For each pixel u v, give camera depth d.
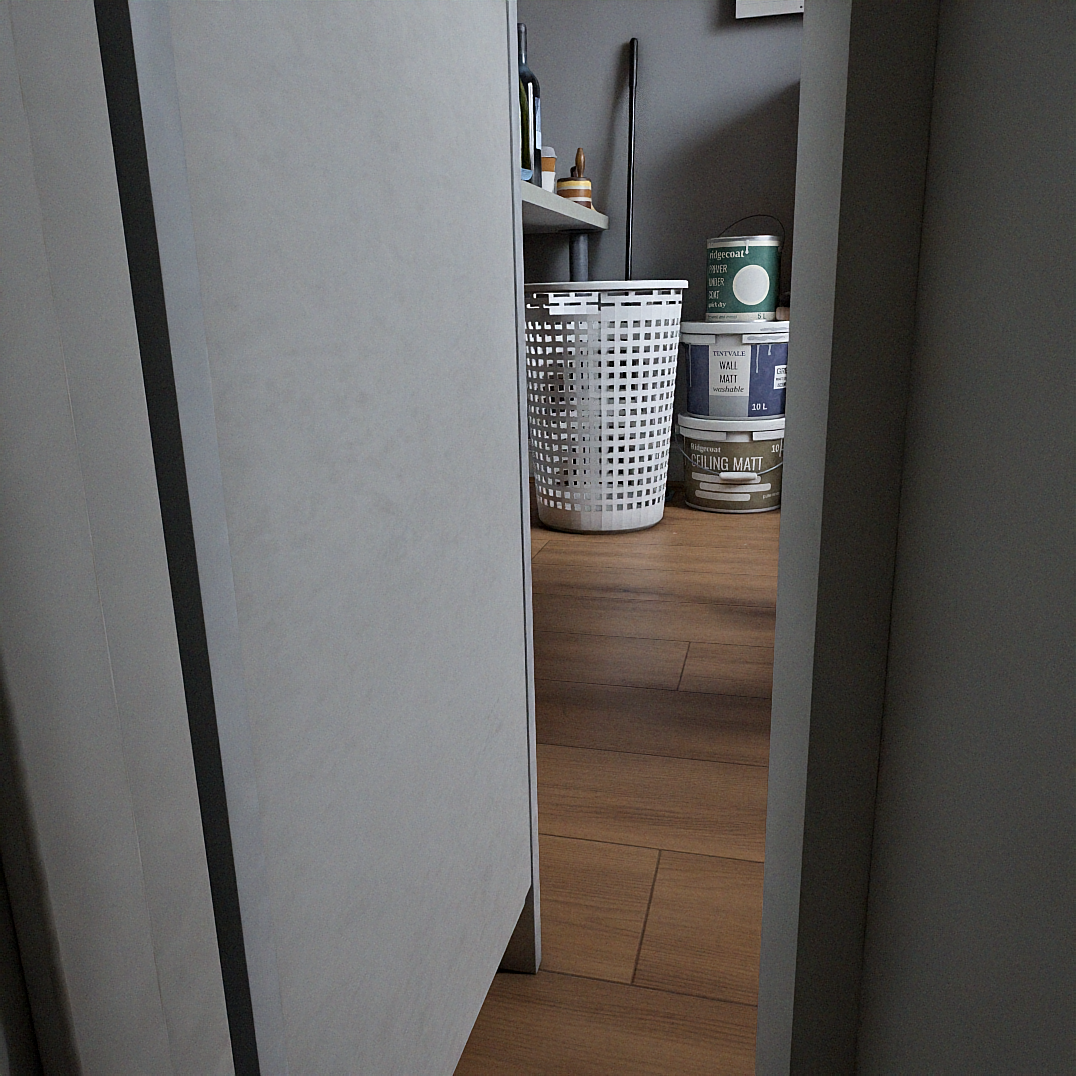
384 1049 0.440
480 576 0.554
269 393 0.315
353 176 0.370
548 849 0.900
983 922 0.172
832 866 0.220
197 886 0.275
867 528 0.198
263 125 0.305
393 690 0.432
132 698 0.243
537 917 0.729
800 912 0.222
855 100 0.175
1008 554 0.159
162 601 0.254
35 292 0.192
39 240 0.193
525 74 1.737
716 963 0.742
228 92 0.285
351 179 0.368
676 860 0.878
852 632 0.204
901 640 0.200
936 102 0.175
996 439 0.161
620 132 2.405
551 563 1.864
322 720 0.364
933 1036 0.193
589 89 2.397
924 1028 0.197
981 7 0.159
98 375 0.226
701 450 2.238
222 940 0.313
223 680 0.292
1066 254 0.140
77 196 0.217
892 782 0.207
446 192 0.472
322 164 0.345
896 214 0.182
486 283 0.542
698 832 0.922
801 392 0.205
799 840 0.219
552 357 1.980
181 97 0.263
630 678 1.296
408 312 0.430
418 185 0.435
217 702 0.290
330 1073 0.384
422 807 0.475
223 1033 0.292
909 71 0.175
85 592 0.210
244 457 0.302
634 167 2.418
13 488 0.189
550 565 1.851
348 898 0.394
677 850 0.893
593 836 0.920
